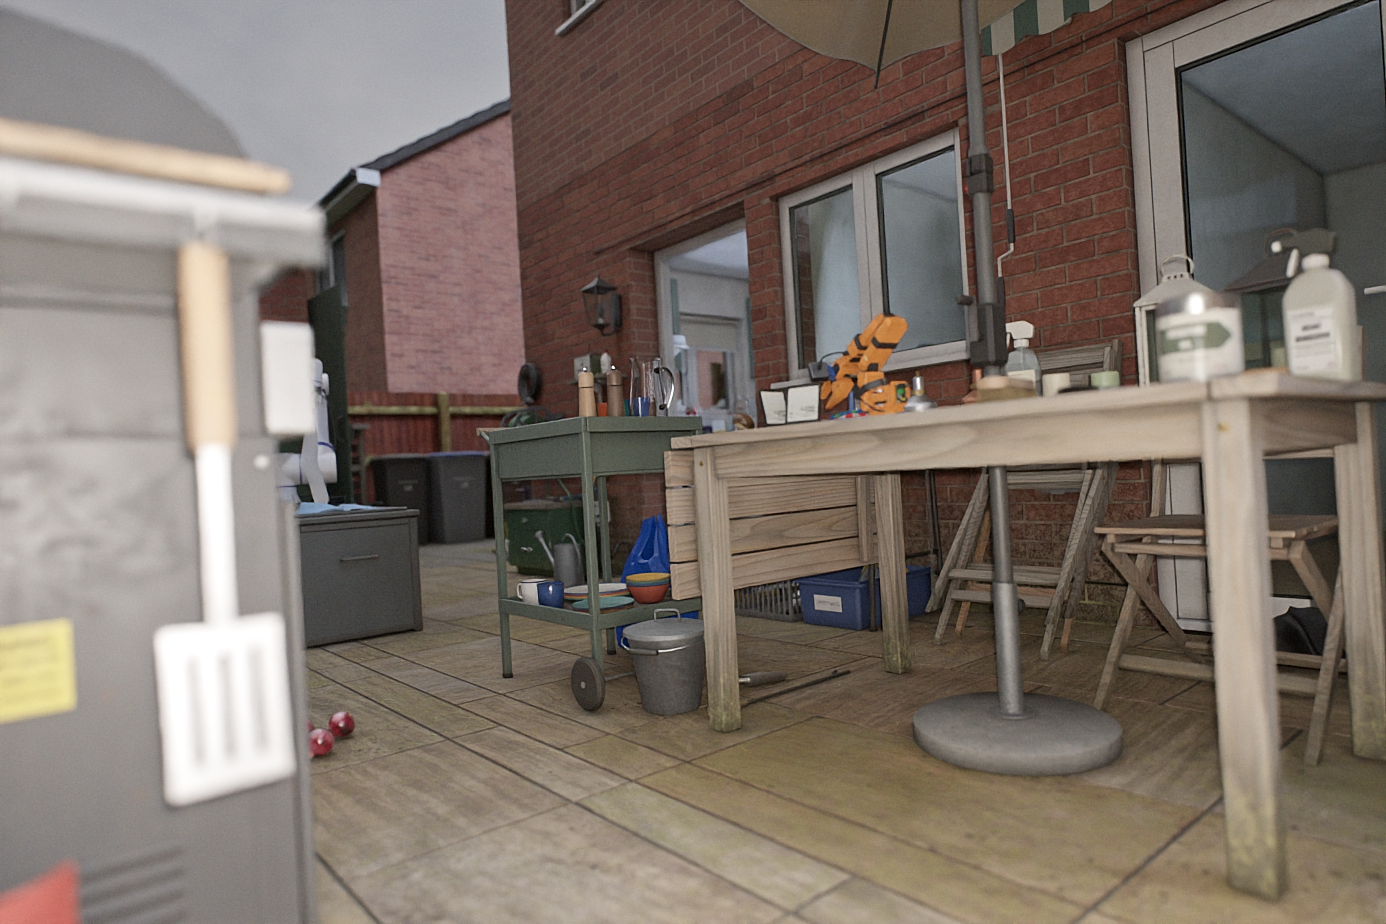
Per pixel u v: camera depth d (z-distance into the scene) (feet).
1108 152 9.772
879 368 6.166
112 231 1.909
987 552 11.184
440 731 7.214
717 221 15.699
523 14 20.030
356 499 29.783
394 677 9.383
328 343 19.297
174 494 2.836
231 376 2.993
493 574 19.377
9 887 2.518
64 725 2.619
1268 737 3.813
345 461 18.810
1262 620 3.827
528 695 8.251
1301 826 4.533
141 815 2.739
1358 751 5.436
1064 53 10.117
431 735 7.100
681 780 5.729
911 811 5.009
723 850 4.647
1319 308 4.750
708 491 6.718
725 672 6.717
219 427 1.978
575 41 18.343
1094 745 5.505
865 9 9.411
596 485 17.811
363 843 5.015
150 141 2.828
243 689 2.001
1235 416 3.842
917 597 11.238
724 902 4.088
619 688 8.318
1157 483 7.341
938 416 4.920
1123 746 5.897
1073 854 4.369
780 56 13.688
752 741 6.472
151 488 2.794
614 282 17.592
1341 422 5.118
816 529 8.027
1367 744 5.399
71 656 2.638
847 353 6.239
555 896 4.243
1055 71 10.222
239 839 2.919
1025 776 5.457
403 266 36.708
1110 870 4.181
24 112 2.613
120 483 2.739
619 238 17.399
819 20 9.108
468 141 38.964
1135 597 6.941
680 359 21.234
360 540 11.838
